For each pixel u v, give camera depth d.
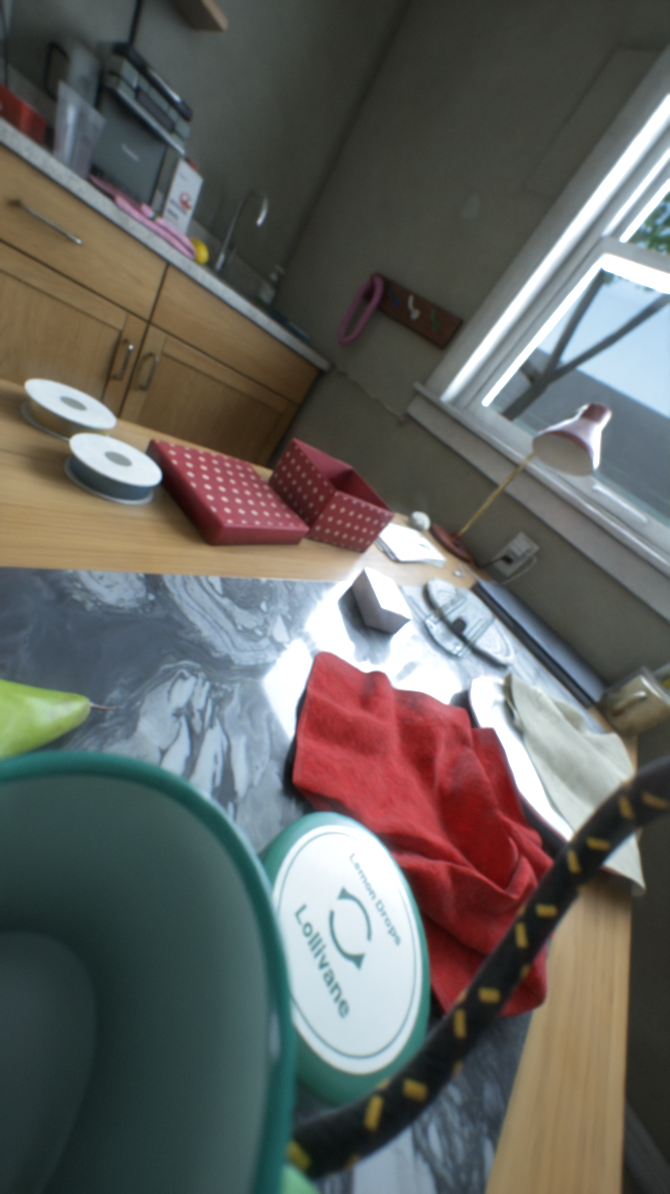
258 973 0.075
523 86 1.053
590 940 0.281
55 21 0.998
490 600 0.813
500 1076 0.180
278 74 1.269
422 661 0.446
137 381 1.197
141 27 1.071
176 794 0.087
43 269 0.913
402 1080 0.086
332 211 1.514
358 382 1.336
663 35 0.860
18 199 0.818
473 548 1.131
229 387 1.375
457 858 0.232
